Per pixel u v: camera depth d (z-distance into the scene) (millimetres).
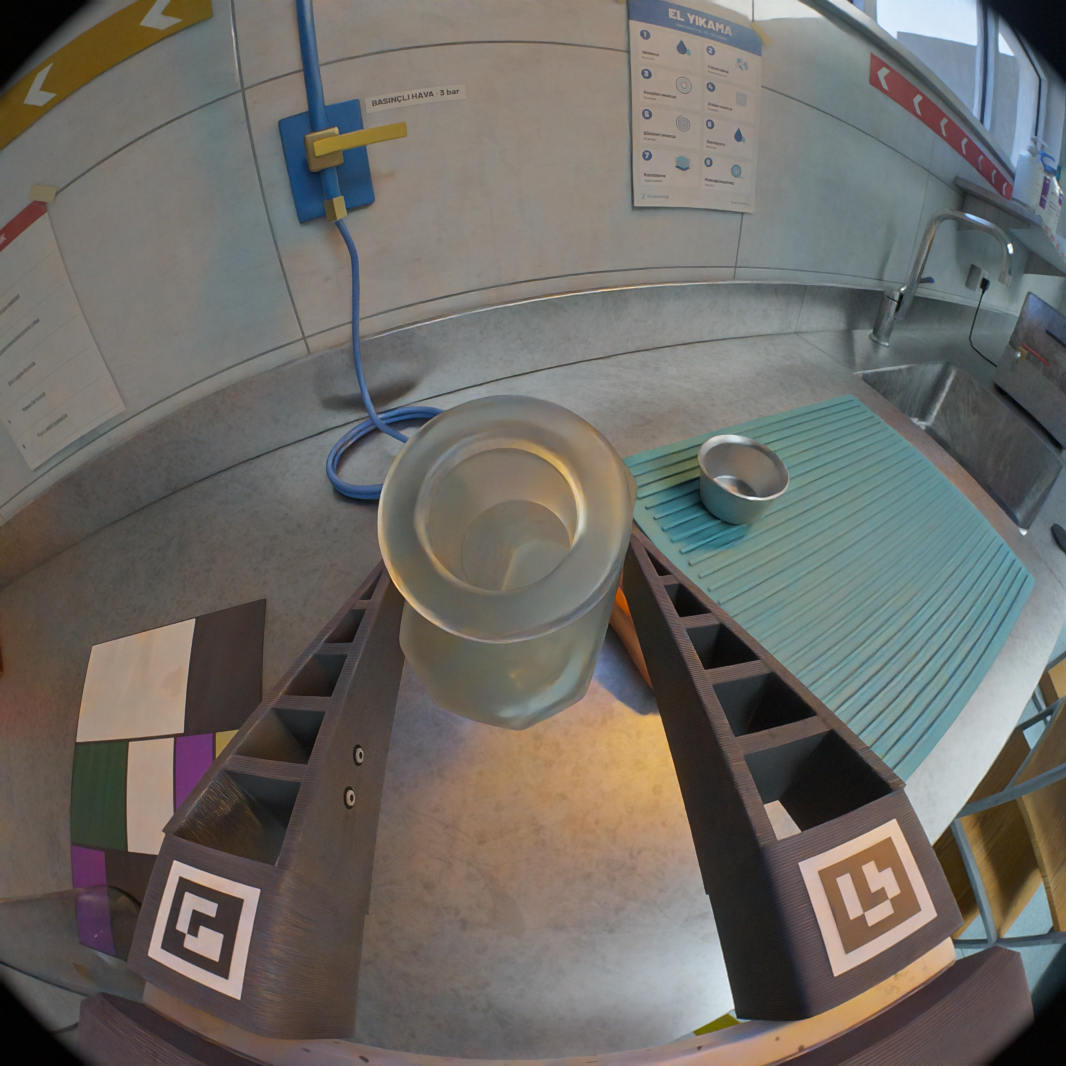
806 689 54
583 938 176
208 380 393
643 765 246
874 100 314
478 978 159
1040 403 476
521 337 508
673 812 224
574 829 222
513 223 409
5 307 172
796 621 297
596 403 496
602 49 263
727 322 593
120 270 251
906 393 678
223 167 240
